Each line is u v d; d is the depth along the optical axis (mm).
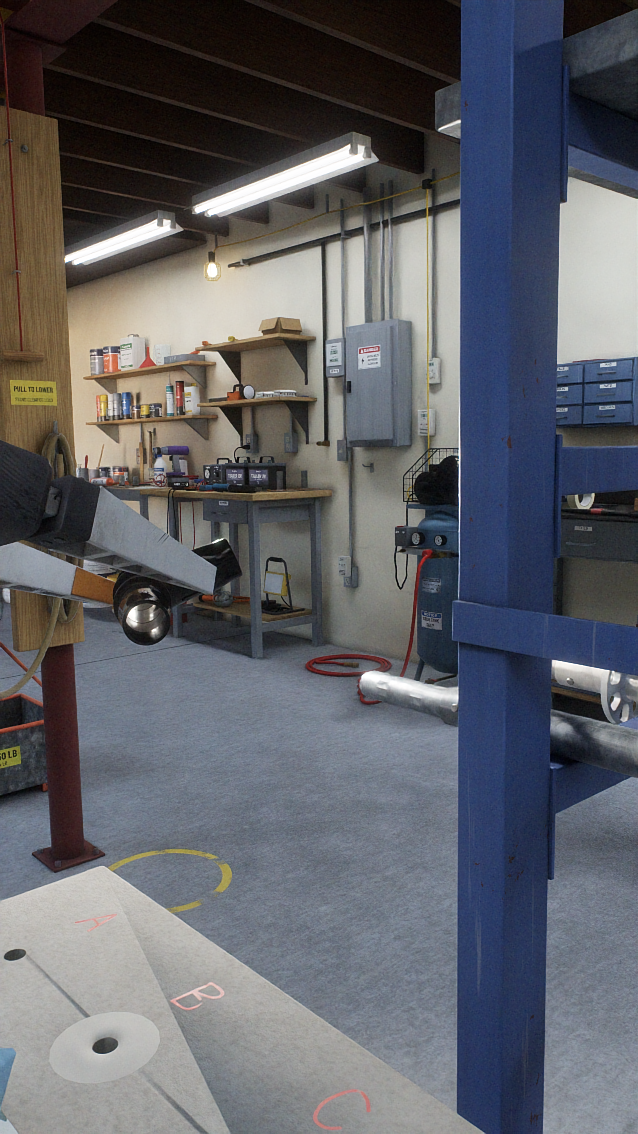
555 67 817
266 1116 497
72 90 3526
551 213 833
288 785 2996
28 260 2193
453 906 2188
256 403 5210
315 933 2075
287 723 3679
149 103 3753
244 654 4945
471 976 920
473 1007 922
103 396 6613
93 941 678
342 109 3936
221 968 640
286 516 4962
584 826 2637
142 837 2608
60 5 2031
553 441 867
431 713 1108
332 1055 546
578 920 2114
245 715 3800
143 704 3991
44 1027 577
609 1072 1599
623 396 3457
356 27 2890
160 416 6138
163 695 4134
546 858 923
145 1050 552
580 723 951
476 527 857
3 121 2124
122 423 6516
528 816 894
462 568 875
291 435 5182
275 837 2594
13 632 2276
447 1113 497
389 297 4493
